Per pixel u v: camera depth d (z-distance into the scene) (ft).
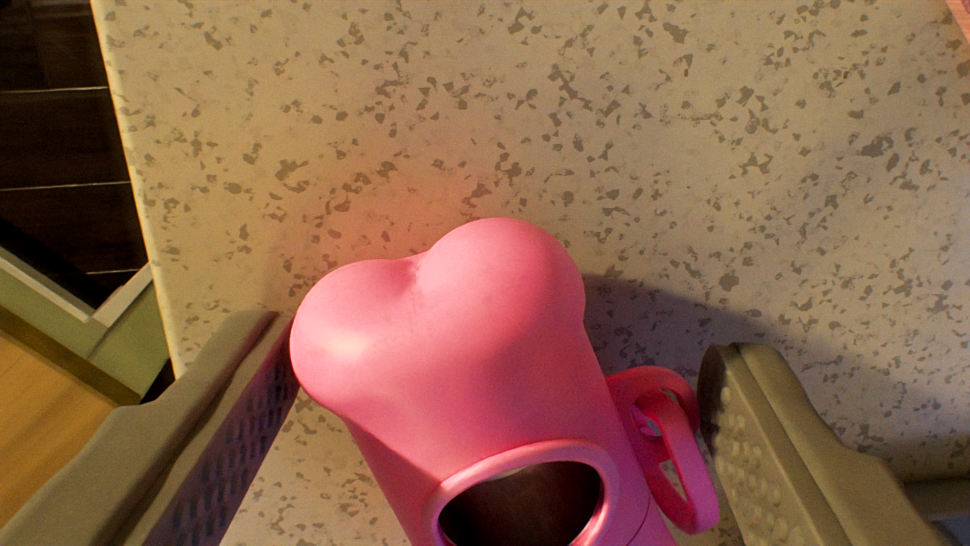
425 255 0.414
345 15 0.419
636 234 0.480
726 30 0.442
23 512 0.268
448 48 0.430
